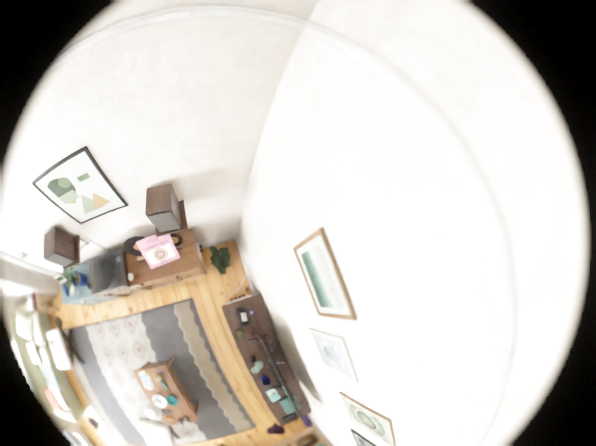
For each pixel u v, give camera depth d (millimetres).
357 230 460
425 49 122
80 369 785
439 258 267
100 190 560
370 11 132
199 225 1598
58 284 1013
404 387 367
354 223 463
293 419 1425
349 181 436
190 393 1535
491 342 151
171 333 1747
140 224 1082
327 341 751
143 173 688
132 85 268
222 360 1882
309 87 430
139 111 384
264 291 1690
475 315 196
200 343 1853
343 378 712
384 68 207
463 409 157
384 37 166
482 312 182
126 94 282
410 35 121
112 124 343
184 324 1856
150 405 850
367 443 573
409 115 233
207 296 2091
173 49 238
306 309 897
